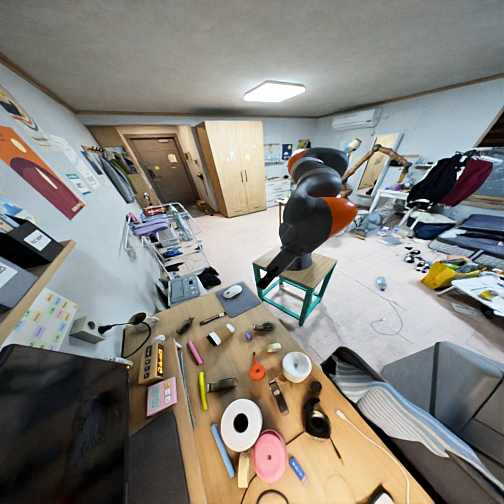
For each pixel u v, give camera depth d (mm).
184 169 4254
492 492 299
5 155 658
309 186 432
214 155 2789
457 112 2225
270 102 2396
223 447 444
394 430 441
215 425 482
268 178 4052
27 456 224
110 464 298
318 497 378
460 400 502
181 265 2248
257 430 419
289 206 402
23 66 1138
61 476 239
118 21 819
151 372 495
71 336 525
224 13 812
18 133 815
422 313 1422
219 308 854
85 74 1295
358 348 1208
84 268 754
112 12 767
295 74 1538
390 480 392
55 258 344
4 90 894
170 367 551
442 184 1958
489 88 1966
